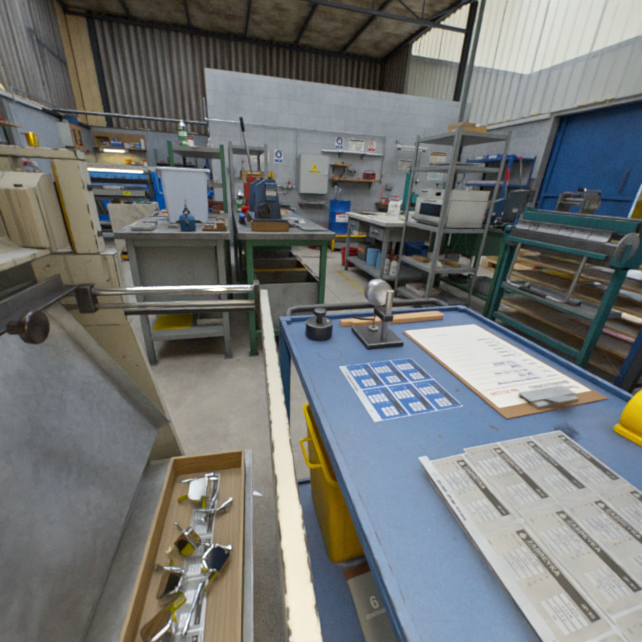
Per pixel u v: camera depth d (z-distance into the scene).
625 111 3.832
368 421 0.476
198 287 0.784
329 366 0.615
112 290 0.745
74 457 0.617
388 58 8.612
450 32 6.430
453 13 6.314
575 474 0.383
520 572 0.281
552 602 0.262
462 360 0.653
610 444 0.453
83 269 0.744
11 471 0.505
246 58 8.075
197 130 8.411
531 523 0.323
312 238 1.955
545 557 0.294
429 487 0.375
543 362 0.661
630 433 0.460
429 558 0.303
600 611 0.257
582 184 4.345
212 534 0.776
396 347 0.701
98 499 0.623
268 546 1.051
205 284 1.963
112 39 7.328
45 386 0.631
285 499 0.288
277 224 1.917
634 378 1.620
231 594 0.672
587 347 1.828
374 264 3.986
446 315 0.894
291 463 0.325
